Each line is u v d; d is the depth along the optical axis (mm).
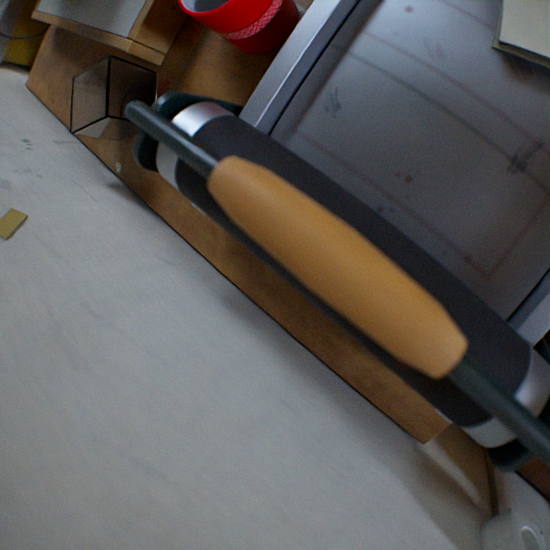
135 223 355
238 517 161
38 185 297
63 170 351
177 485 159
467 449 355
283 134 276
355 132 252
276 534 162
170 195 378
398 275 134
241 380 259
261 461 204
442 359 126
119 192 391
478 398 127
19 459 116
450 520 235
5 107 388
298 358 328
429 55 213
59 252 247
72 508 115
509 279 222
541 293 201
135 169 396
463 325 163
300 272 145
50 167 338
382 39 225
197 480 168
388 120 239
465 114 213
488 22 185
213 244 365
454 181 228
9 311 175
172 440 182
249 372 272
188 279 330
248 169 151
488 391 124
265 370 285
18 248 219
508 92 194
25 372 154
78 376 176
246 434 217
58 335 189
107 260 278
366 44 231
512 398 124
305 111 264
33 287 203
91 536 110
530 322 199
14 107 407
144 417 183
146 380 207
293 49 233
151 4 274
